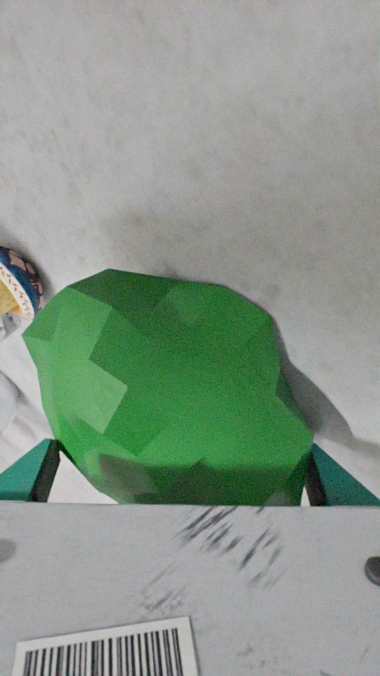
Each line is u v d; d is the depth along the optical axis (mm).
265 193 114
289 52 89
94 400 129
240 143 109
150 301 147
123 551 97
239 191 119
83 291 139
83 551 96
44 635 82
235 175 117
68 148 151
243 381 135
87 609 86
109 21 110
